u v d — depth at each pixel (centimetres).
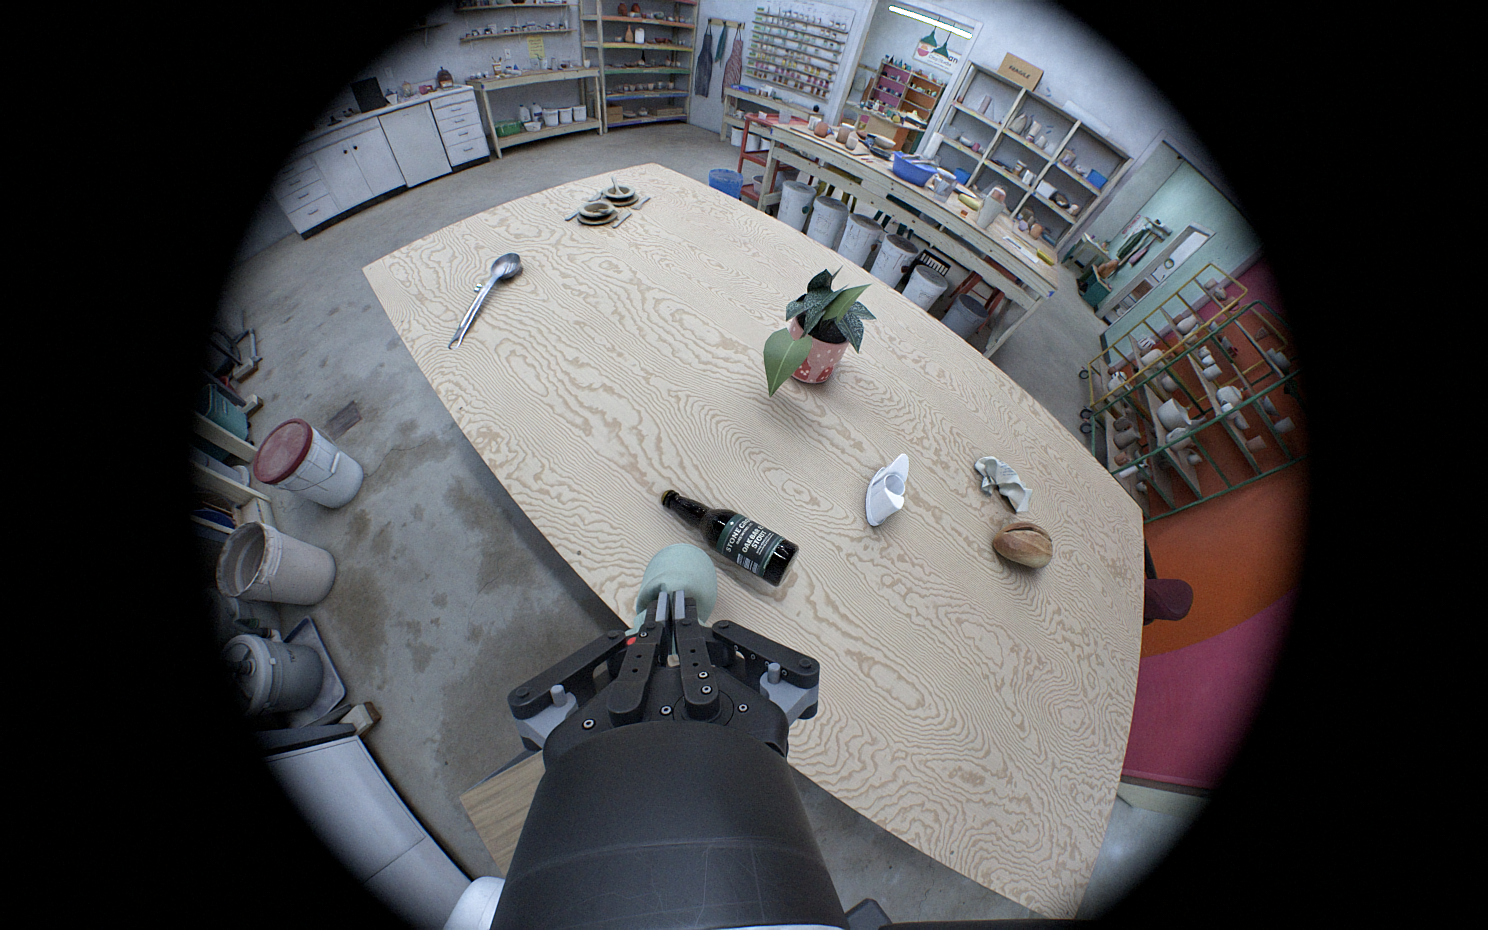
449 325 60.5
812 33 261.0
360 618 95.1
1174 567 143.4
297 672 69.6
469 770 84.6
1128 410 232.5
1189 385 195.1
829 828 99.2
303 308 149.7
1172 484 174.9
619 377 62.5
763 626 47.7
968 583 57.4
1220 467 139.7
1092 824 38.2
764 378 69.5
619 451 55.6
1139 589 66.9
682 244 88.4
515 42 222.3
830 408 69.4
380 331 155.1
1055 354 310.0
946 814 38.3
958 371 86.8
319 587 89.7
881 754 41.8
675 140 384.3
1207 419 164.5
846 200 271.3
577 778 5.4
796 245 100.5
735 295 80.9
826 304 56.2
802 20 253.3
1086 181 204.4
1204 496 144.0
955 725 45.2
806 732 41.9
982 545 61.9
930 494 64.8
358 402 133.1
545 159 299.2
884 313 91.6
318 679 77.7
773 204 284.2
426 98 183.3
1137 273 366.3
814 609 50.3
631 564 48.0
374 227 201.6
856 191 204.2
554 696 10.4
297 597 80.7
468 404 53.5
